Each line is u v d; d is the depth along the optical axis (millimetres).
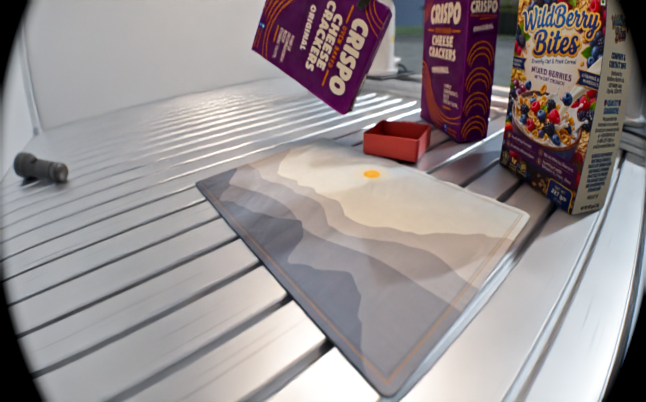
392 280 248
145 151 585
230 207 367
